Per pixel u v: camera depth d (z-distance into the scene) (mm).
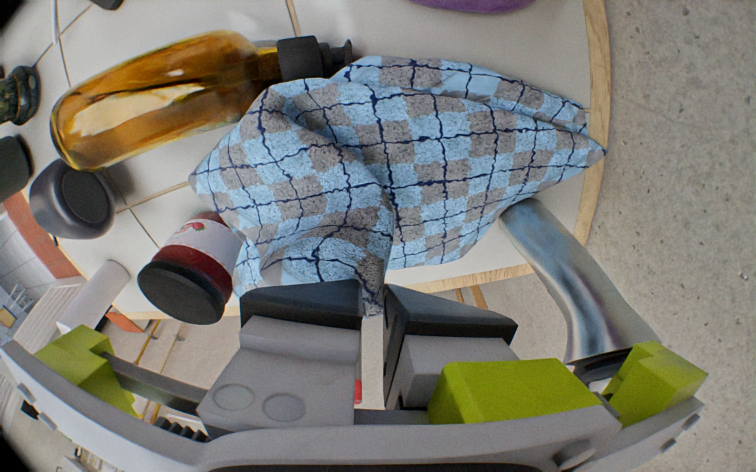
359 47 128
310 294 65
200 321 153
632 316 98
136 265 217
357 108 125
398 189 154
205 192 144
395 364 59
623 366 57
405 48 130
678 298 131
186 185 171
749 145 61
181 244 145
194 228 161
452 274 250
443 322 56
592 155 154
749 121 56
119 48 92
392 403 54
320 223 128
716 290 97
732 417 57
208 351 1080
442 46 130
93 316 159
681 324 126
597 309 110
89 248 196
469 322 58
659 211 144
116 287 200
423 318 57
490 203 179
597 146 152
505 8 104
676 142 112
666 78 98
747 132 60
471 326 57
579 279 128
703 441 70
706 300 105
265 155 117
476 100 140
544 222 171
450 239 193
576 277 130
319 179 130
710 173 93
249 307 51
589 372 88
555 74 140
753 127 55
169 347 1046
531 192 186
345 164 127
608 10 107
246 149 115
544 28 120
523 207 191
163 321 1294
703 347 102
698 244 112
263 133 109
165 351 1082
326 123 139
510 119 136
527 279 449
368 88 117
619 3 94
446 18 118
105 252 202
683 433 93
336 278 108
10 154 82
